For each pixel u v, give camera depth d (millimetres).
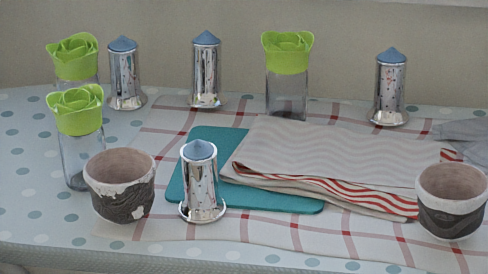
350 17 1523
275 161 1360
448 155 1366
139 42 1592
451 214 1205
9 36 1621
